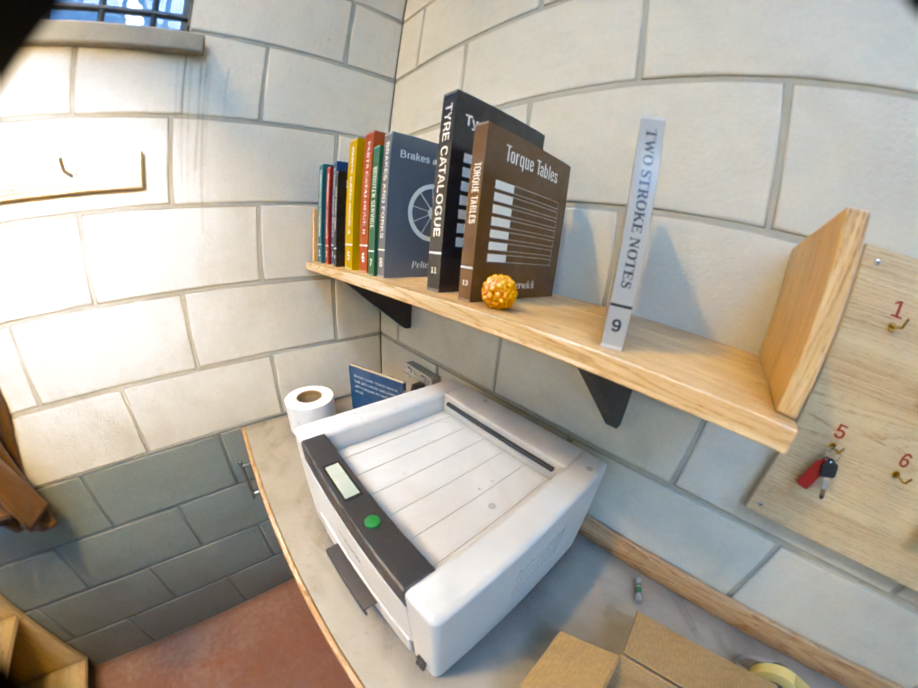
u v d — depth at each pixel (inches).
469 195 13.51
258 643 32.74
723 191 12.91
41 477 14.69
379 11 23.16
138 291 19.68
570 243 20.56
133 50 10.73
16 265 10.42
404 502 16.99
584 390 22.66
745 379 9.48
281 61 20.02
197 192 20.66
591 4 13.22
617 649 15.40
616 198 17.36
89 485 18.94
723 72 10.41
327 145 27.85
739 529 15.77
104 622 20.01
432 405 25.92
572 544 23.97
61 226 12.58
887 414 8.64
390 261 20.99
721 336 15.09
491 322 13.31
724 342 15.03
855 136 7.32
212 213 22.54
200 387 27.24
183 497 28.05
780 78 8.69
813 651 11.19
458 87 23.24
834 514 10.84
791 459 12.56
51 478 15.55
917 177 5.86
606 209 18.13
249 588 38.36
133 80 12.05
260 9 15.79
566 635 13.77
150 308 21.05
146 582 24.98
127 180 15.21
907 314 7.41
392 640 15.25
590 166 17.83
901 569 7.74
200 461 29.05
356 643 14.60
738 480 15.58
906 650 6.83
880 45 4.62
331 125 27.03
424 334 35.67
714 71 10.69
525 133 16.70
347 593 17.67
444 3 20.89
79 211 13.38
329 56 22.81
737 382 9.04
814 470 11.28
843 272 5.01
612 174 17.02
